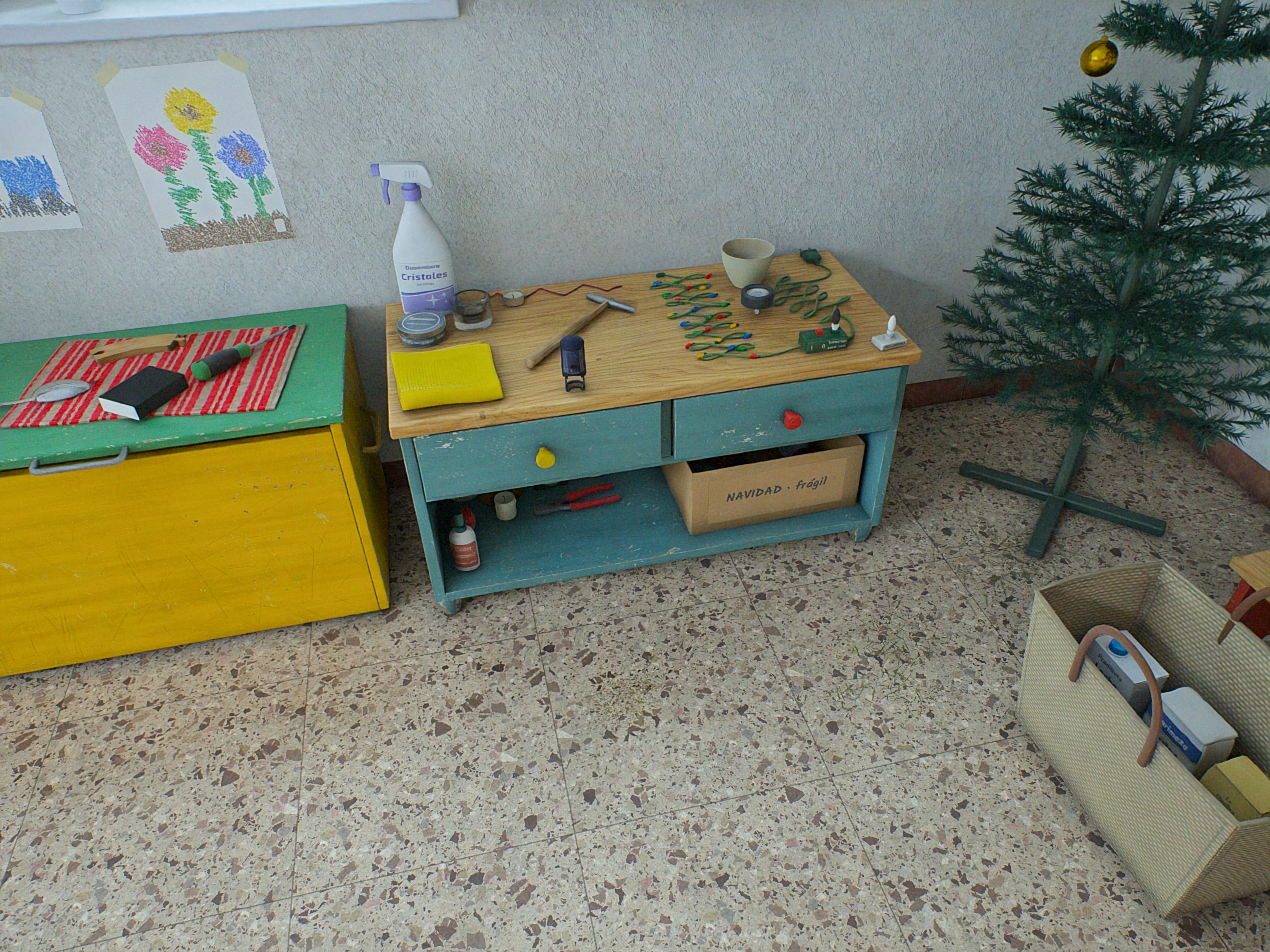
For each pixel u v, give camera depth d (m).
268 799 1.415
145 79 1.447
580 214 1.735
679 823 1.366
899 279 1.983
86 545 1.473
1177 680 1.399
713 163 1.734
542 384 1.490
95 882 1.319
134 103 1.463
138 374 1.465
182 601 1.582
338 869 1.323
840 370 1.532
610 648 1.635
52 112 1.448
